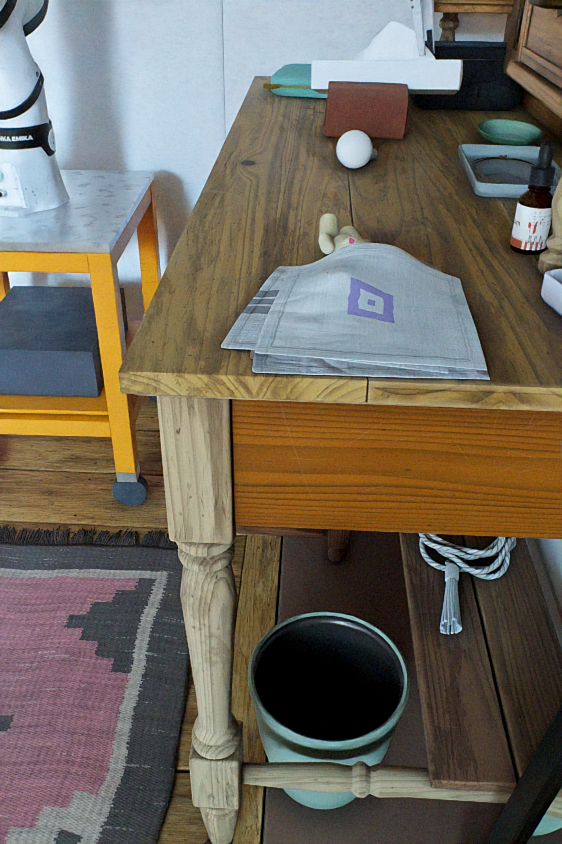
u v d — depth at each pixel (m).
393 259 0.625
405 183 0.902
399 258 0.629
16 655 1.204
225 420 0.556
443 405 0.516
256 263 0.682
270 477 0.591
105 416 1.425
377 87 1.042
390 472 0.583
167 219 1.776
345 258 0.622
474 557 1.078
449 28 1.279
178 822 0.992
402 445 0.568
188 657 1.208
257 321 0.575
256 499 0.604
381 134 1.075
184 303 0.608
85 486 1.580
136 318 1.923
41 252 1.229
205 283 0.642
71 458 1.662
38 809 0.995
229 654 0.723
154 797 1.013
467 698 0.899
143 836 0.969
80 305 1.570
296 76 1.350
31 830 0.972
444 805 1.016
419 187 0.889
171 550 1.413
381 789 0.829
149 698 1.141
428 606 1.020
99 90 1.626
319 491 0.597
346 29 1.526
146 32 1.559
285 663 1.044
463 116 1.229
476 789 0.815
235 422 0.564
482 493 0.590
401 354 0.531
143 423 1.782
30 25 1.268
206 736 0.787
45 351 1.405
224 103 1.628
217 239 0.733
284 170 0.943
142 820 0.986
